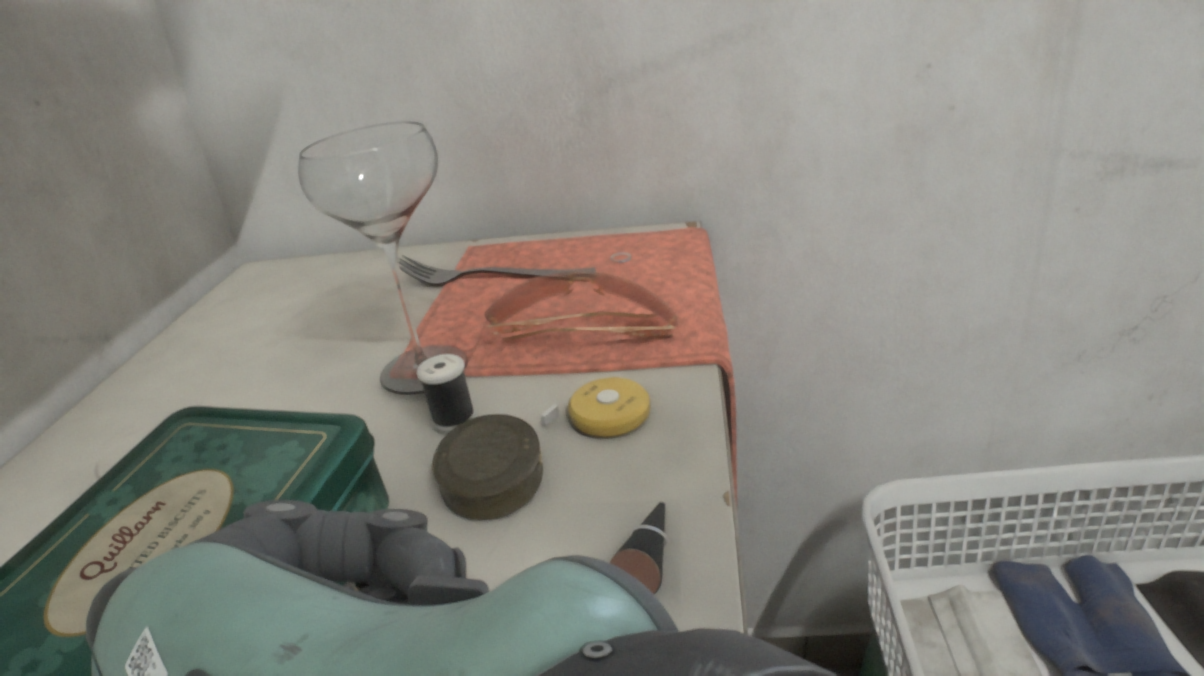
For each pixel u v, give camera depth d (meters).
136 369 0.601
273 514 0.199
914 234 0.726
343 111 0.732
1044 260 0.721
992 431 0.838
